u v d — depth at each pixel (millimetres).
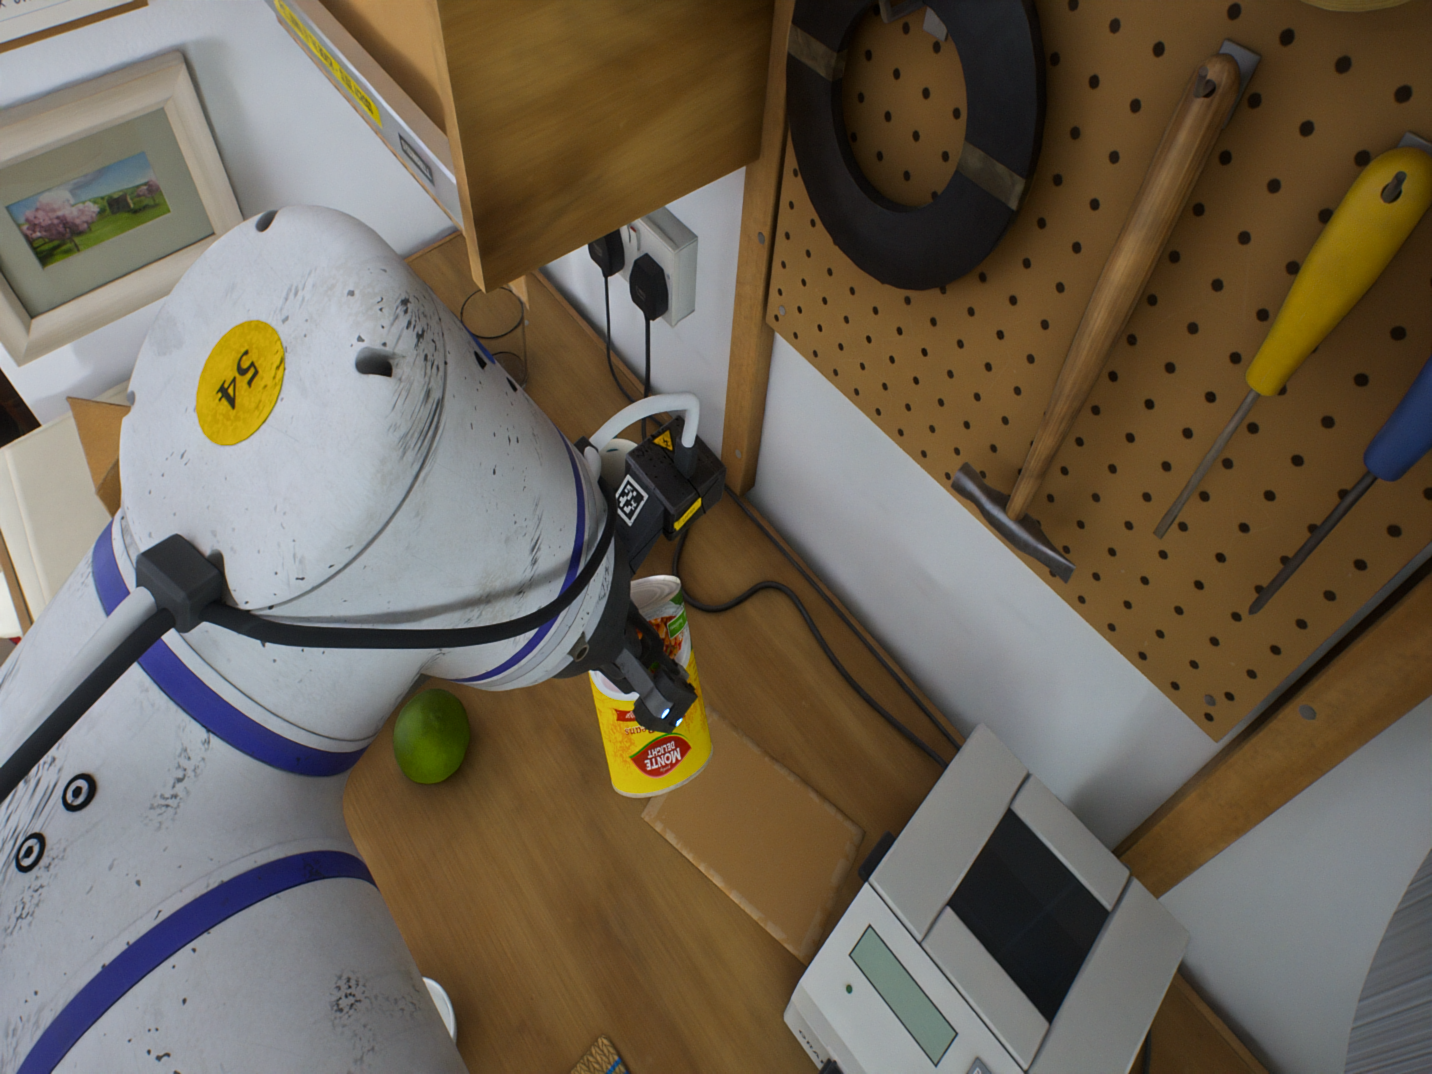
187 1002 187
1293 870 588
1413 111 341
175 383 218
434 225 1189
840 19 516
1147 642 565
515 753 777
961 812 613
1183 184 396
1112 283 440
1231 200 409
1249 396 411
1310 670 505
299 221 220
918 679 866
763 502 969
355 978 208
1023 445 579
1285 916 611
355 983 207
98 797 211
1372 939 560
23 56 769
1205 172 413
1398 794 503
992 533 640
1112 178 451
